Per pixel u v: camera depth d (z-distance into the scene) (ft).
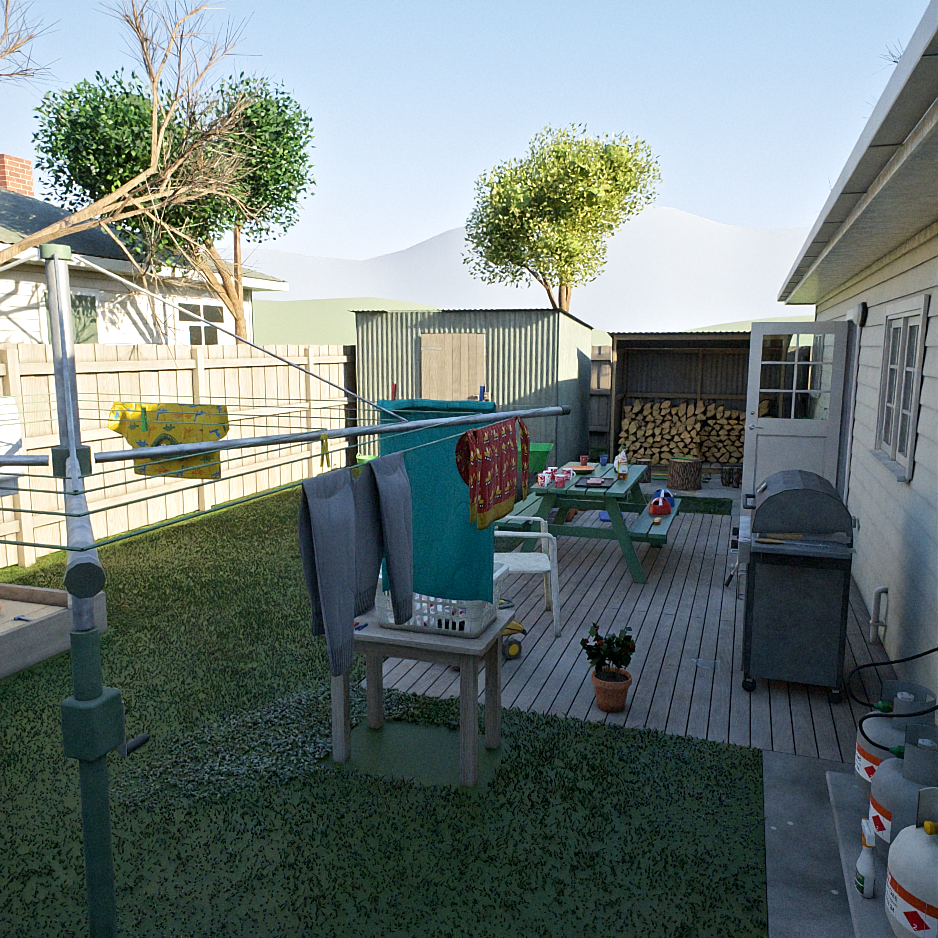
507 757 11.888
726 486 34.642
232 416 30.379
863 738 10.463
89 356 23.967
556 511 27.275
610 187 45.836
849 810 10.449
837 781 11.130
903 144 8.849
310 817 10.391
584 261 46.756
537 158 47.459
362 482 4.014
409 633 11.134
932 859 7.705
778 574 13.700
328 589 3.545
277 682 14.495
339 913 8.665
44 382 22.510
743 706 13.611
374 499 4.178
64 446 5.884
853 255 18.789
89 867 6.376
